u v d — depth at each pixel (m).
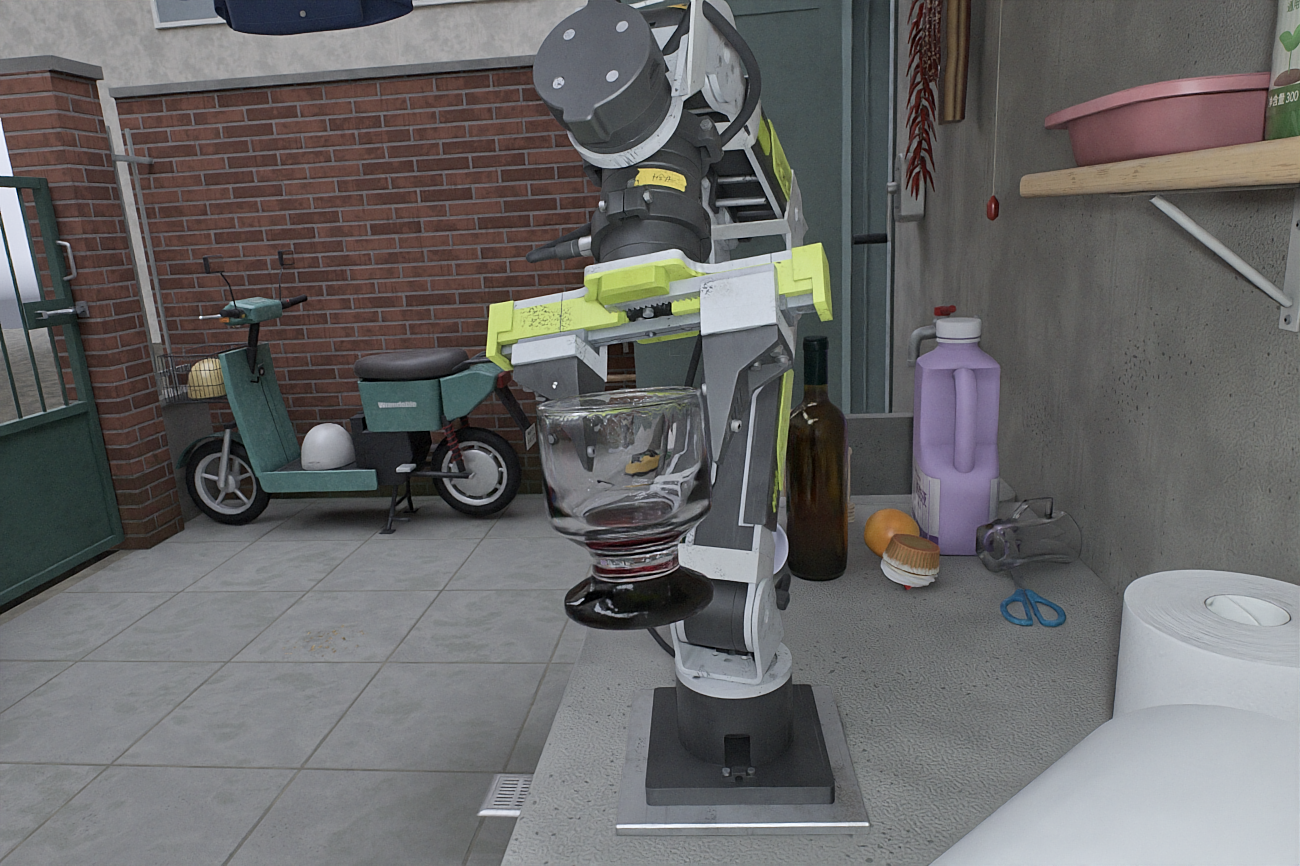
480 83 3.586
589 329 0.450
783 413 0.660
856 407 3.303
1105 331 0.971
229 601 3.002
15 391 3.041
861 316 3.216
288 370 3.992
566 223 3.694
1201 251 0.764
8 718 2.319
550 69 0.407
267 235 3.841
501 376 3.460
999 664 0.821
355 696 2.336
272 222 3.824
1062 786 0.371
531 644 2.574
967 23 1.403
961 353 1.063
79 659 2.637
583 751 0.721
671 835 0.617
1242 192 0.699
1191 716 0.398
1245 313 0.700
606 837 0.618
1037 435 1.207
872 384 3.275
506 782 1.931
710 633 0.626
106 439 3.452
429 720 2.202
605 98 0.389
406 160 3.696
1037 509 1.215
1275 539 0.668
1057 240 1.110
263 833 1.814
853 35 2.980
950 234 1.672
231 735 2.183
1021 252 1.253
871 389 3.280
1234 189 0.612
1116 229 0.935
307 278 3.872
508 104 3.596
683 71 0.420
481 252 3.763
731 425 0.408
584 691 0.814
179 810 1.903
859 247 3.154
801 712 0.717
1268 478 0.675
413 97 3.627
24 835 1.847
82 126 3.259
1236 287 0.711
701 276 0.420
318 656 2.571
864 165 3.071
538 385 0.438
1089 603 0.934
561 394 0.433
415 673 2.441
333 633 2.714
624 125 0.405
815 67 2.983
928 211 1.861
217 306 3.949
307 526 3.742
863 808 0.620
